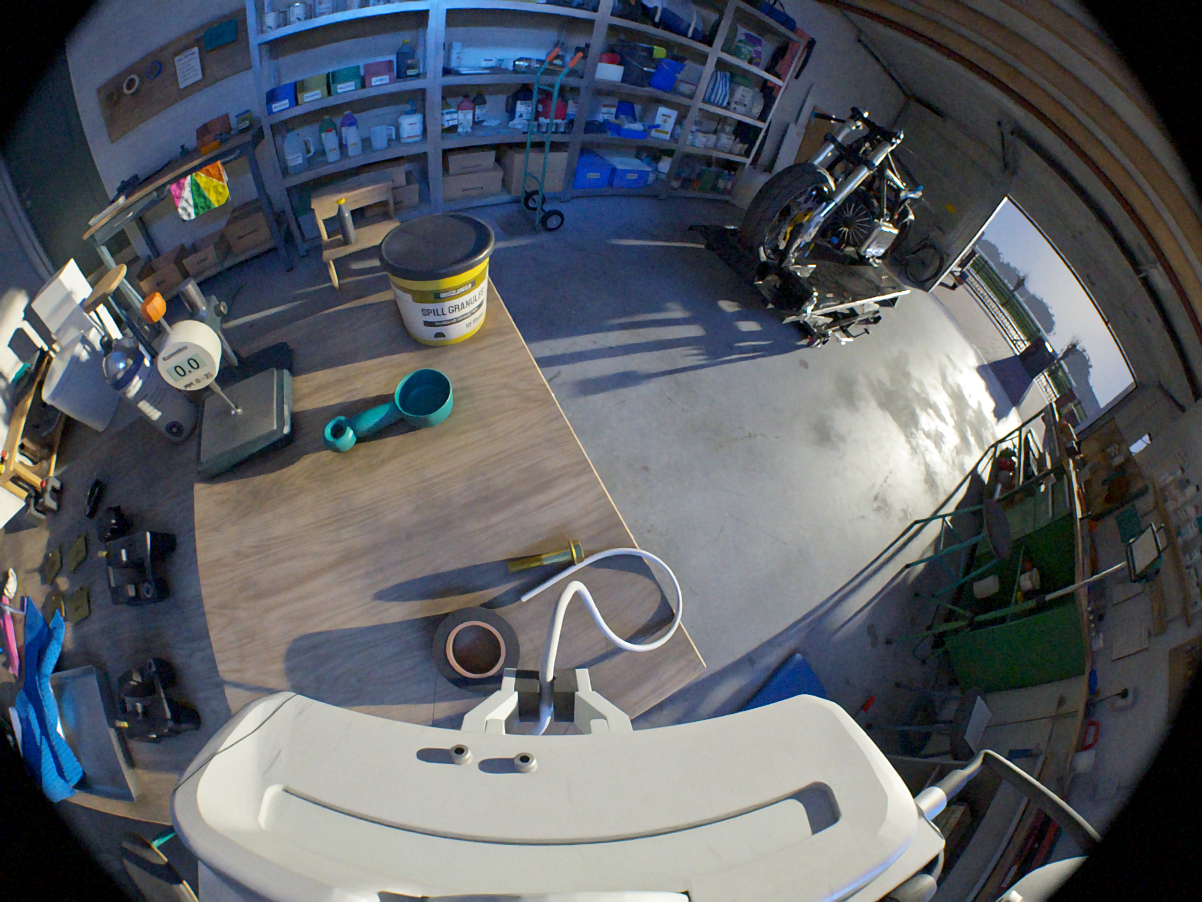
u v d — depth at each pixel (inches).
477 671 9.10
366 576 9.83
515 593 10.66
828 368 75.41
